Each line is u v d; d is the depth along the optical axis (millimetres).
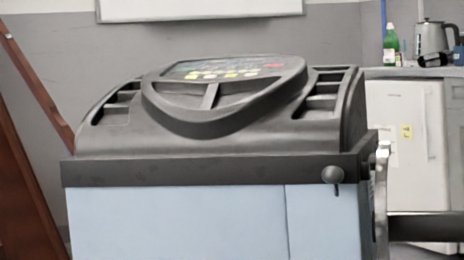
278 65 1685
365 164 1481
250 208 1503
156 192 1539
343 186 1460
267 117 1525
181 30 4256
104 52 4098
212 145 1513
